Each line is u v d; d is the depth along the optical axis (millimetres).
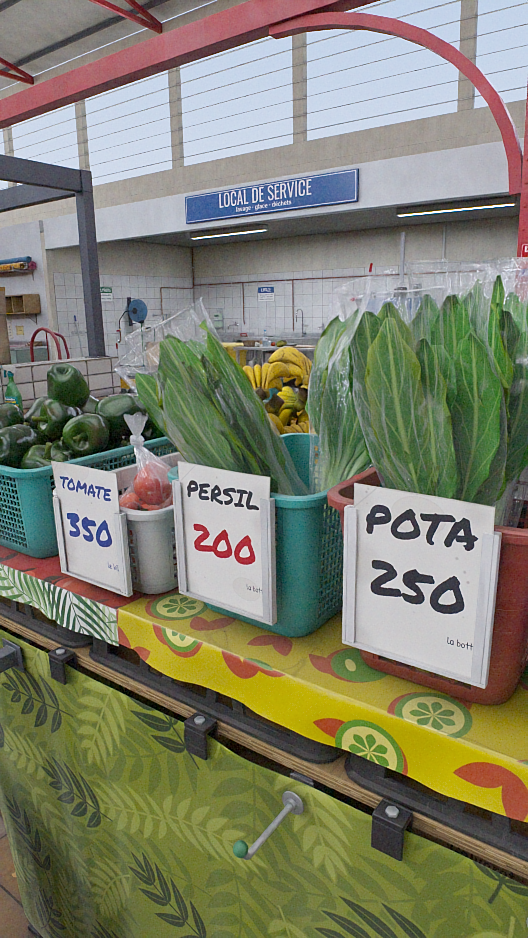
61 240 8979
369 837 581
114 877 908
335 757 629
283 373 1296
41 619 938
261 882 697
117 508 748
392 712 557
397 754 558
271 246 10801
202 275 11850
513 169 4349
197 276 11928
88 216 3731
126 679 783
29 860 1113
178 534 699
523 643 540
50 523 913
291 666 636
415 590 531
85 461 927
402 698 578
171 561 796
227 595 679
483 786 508
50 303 9451
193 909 797
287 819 646
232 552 659
